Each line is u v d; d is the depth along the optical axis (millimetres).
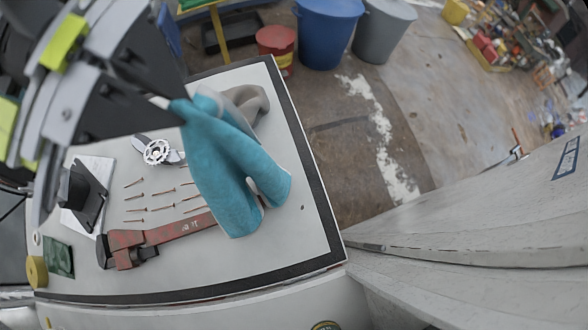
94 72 68
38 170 59
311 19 1236
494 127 1668
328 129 1598
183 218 382
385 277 233
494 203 197
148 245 344
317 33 1338
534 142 1646
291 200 394
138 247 345
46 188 66
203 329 314
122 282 335
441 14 2356
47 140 61
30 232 342
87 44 61
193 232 357
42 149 60
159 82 101
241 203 262
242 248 368
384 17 1245
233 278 351
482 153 1559
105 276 335
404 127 1616
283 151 422
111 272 339
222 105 150
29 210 365
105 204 381
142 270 347
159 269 350
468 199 314
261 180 252
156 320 312
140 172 409
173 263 355
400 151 1550
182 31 2013
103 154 423
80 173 385
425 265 205
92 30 60
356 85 1732
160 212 385
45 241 322
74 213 354
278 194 317
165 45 96
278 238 374
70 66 58
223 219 273
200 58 1844
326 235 375
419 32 2087
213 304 336
